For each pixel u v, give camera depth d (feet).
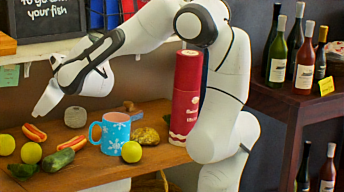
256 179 11.643
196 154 6.248
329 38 11.764
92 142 8.167
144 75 9.694
